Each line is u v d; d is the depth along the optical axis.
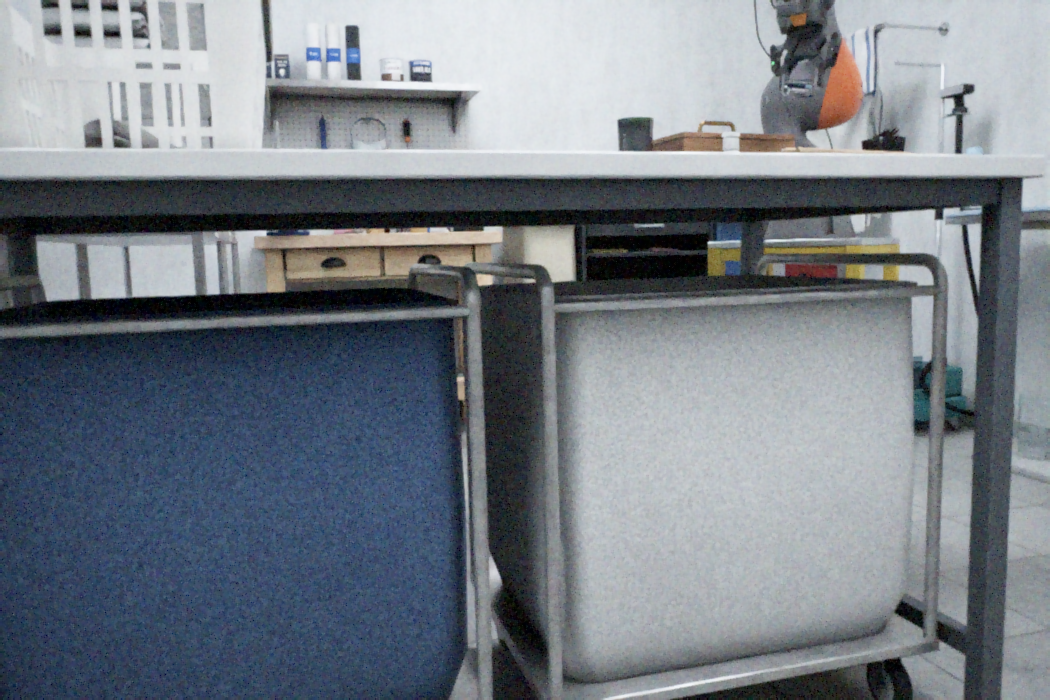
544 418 1.182
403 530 1.156
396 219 1.739
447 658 1.198
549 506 1.194
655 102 4.306
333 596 1.141
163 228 1.621
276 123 3.736
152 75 1.105
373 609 1.158
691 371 1.256
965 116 3.569
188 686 1.103
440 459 1.164
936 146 3.736
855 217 3.957
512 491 1.452
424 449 1.156
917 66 3.819
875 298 1.332
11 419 1.016
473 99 4.054
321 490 1.122
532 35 4.100
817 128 2.128
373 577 1.153
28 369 1.017
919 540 2.272
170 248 3.758
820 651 1.376
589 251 3.857
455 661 1.207
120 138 1.144
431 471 1.160
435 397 1.156
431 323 1.147
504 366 1.475
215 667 1.109
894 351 1.350
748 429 1.289
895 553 1.388
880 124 3.936
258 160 0.955
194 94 1.602
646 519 1.255
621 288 1.755
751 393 1.286
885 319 1.341
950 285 3.703
